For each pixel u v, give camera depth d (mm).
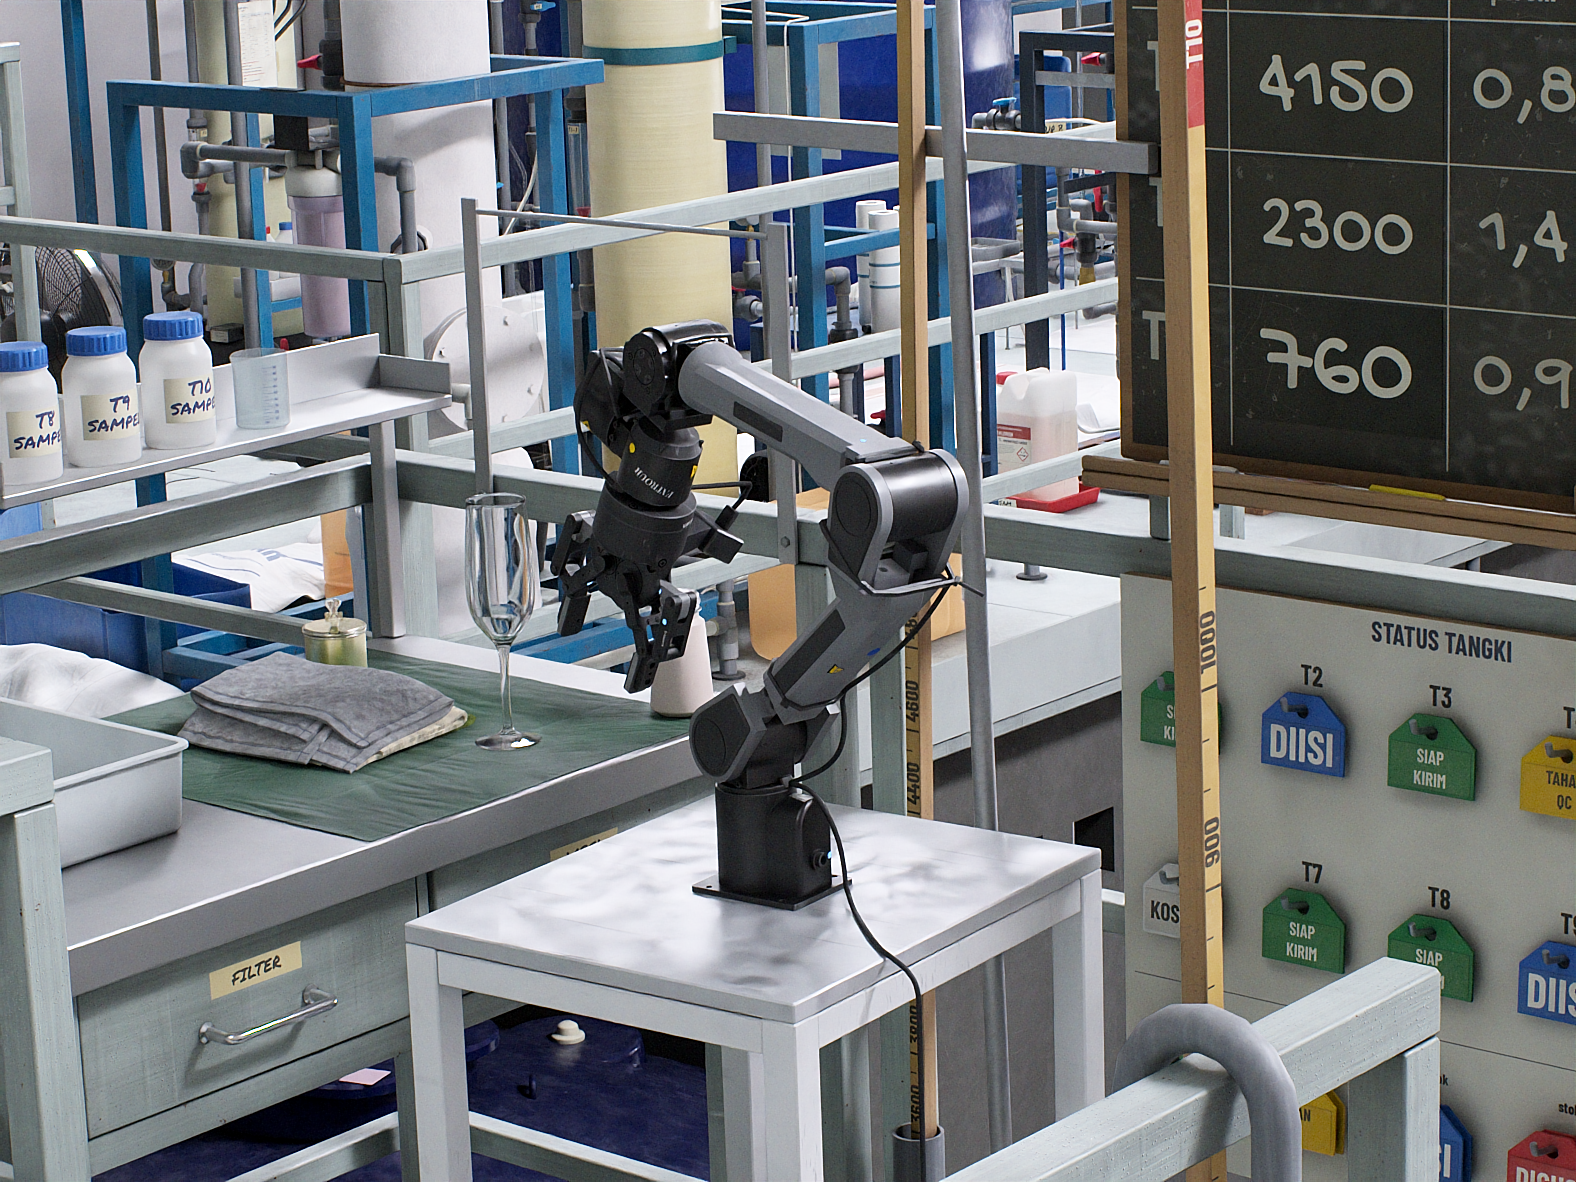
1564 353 2975
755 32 7120
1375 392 3093
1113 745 7796
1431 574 3126
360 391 3680
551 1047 6849
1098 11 13999
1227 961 3306
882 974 2848
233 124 6651
